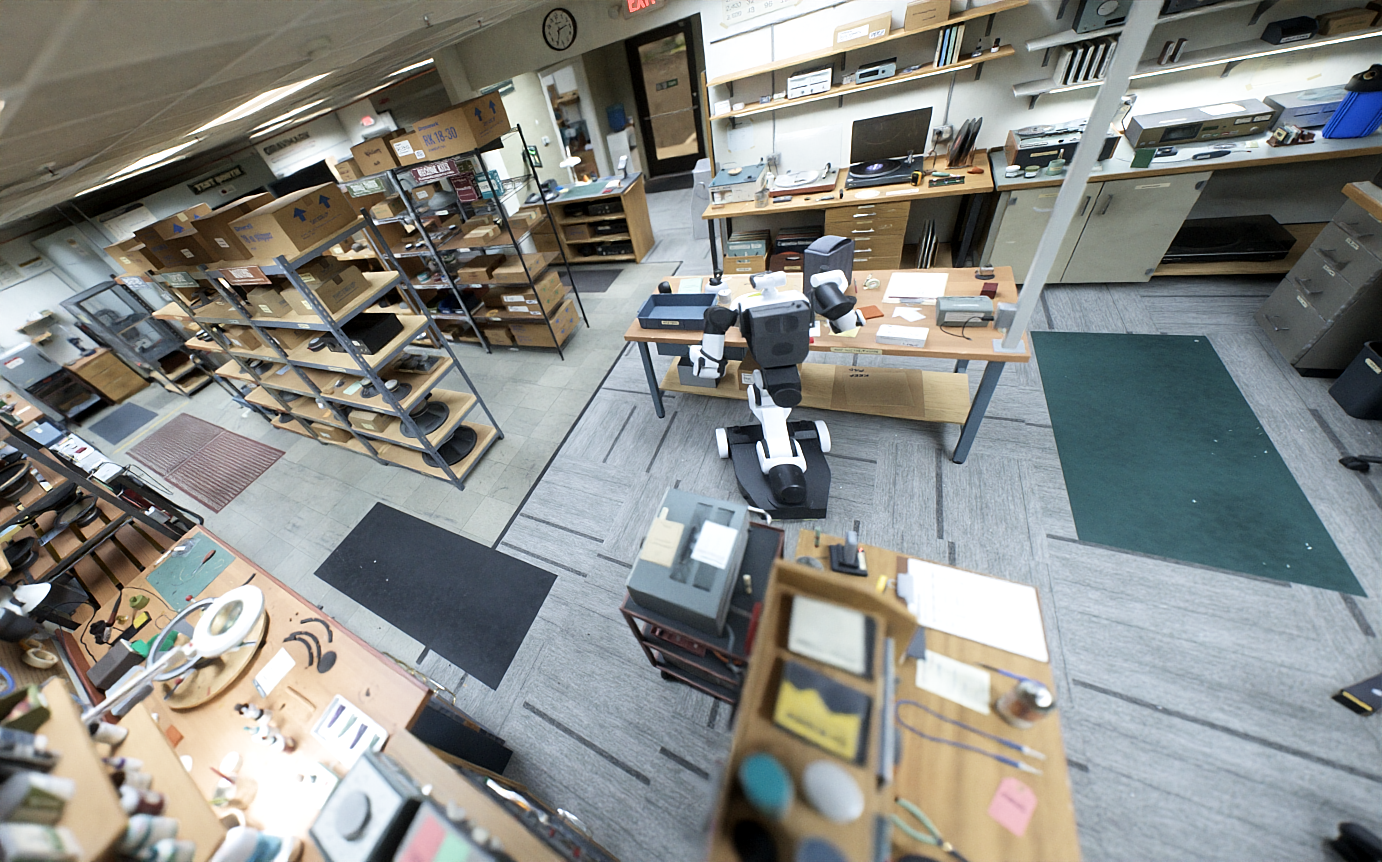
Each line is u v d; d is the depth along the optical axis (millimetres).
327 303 2424
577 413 3618
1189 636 1645
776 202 3595
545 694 2137
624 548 2591
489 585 2668
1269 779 1365
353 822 997
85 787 932
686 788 1740
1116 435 2251
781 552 1700
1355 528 1732
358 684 1570
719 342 2028
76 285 7043
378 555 3104
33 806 870
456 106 3236
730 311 1950
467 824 1031
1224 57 2364
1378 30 2122
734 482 2704
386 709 1477
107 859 964
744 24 3353
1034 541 2015
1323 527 1761
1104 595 1803
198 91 1633
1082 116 2901
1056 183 2699
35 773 953
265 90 2284
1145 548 1876
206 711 1666
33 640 1893
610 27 3762
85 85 1018
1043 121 2996
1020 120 3042
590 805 1786
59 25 670
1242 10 2383
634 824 1707
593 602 2405
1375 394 1921
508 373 4378
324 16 1257
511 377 4308
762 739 868
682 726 1889
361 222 2448
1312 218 2760
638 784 1791
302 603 1916
